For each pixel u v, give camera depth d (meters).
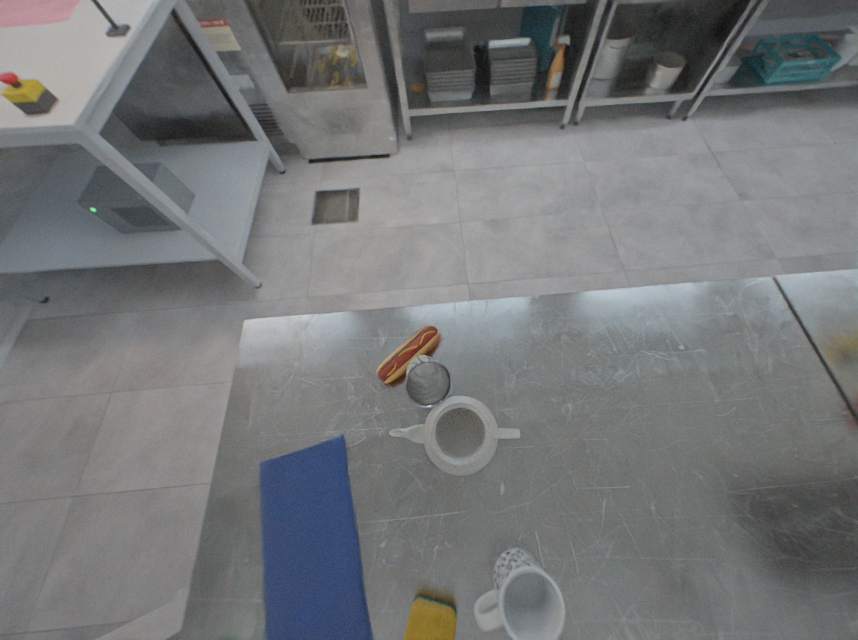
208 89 1.687
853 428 0.545
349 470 0.526
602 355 0.604
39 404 1.445
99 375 1.499
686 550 0.476
